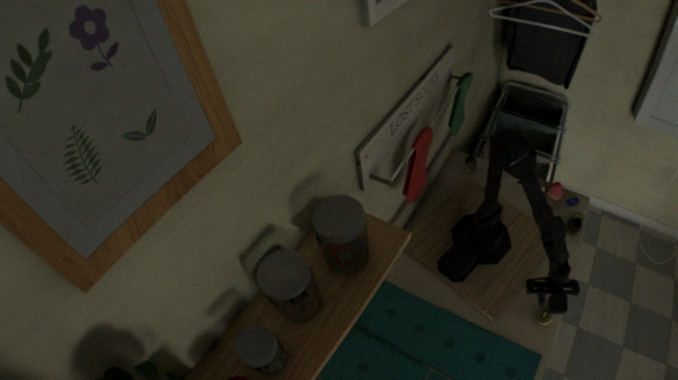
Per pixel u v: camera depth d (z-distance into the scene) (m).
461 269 1.016
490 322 0.947
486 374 0.843
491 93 1.978
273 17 0.452
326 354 0.549
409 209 1.222
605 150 1.846
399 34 0.766
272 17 0.450
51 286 0.309
